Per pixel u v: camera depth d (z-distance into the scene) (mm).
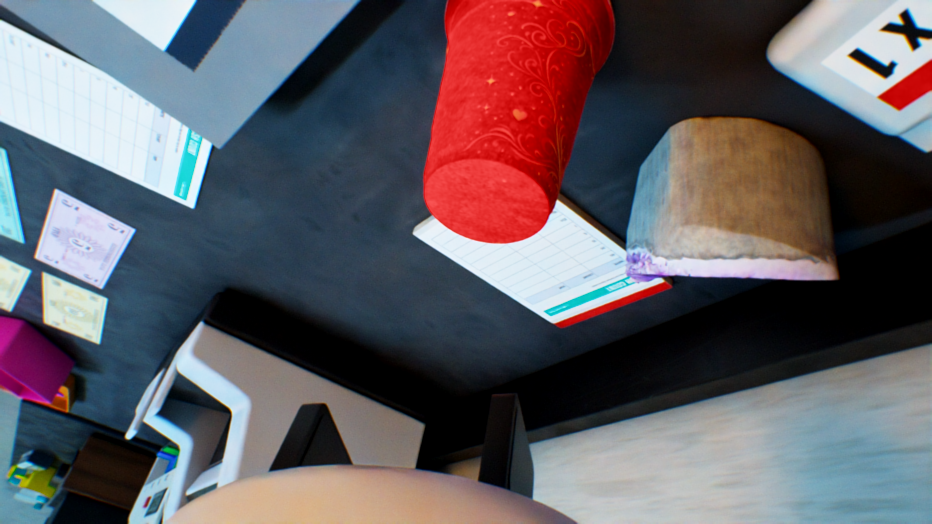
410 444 629
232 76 315
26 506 2126
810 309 378
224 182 454
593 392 508
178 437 734
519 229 247
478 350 583
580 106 259
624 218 394
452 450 650
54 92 410
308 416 110
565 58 251
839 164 325
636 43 294
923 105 269
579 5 266
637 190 349
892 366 346
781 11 267
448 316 543
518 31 249
